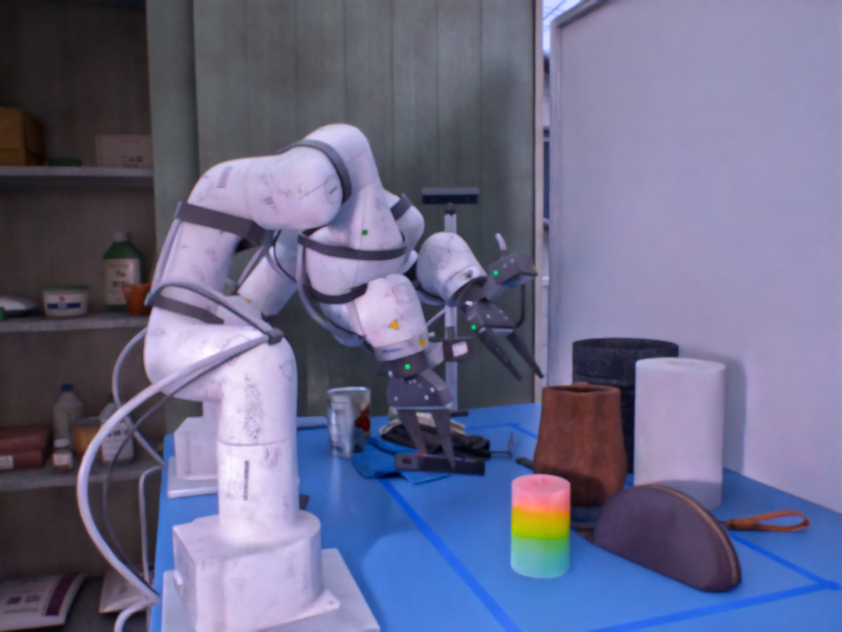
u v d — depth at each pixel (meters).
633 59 1.406
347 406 1.298
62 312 1.982
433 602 0.765
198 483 1.132
